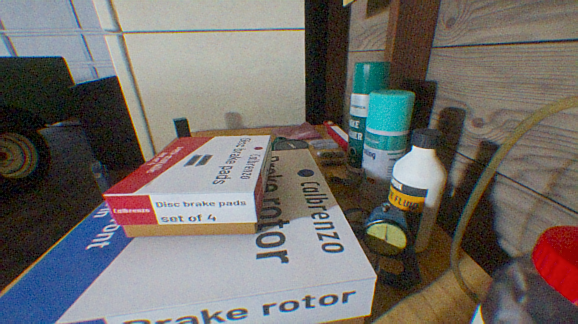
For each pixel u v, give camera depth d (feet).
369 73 1.307
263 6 2.682
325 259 0.718
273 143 2.309
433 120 1.697
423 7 1.548
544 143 1.013
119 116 7.834
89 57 13.190
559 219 0.977
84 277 0.681
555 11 0.943
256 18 2.723
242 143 1.137
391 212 0.814
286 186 1.125
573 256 0.365
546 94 0.993
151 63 2.799
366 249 1.097
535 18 1.014
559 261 0.363
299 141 1.798
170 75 2.874
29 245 5.178
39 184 7.755
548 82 0.983
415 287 0.914
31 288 0.653
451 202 1.577
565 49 0.919
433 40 1.642
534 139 1.050
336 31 3.340
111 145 8.207
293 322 0.693
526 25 1.051
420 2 1.534
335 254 0.735
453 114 1.507
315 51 5.249
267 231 0.840
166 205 0.756
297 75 3.031
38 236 5.438
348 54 3.377
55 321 0.568
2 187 6.573
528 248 1.107
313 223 0.873
